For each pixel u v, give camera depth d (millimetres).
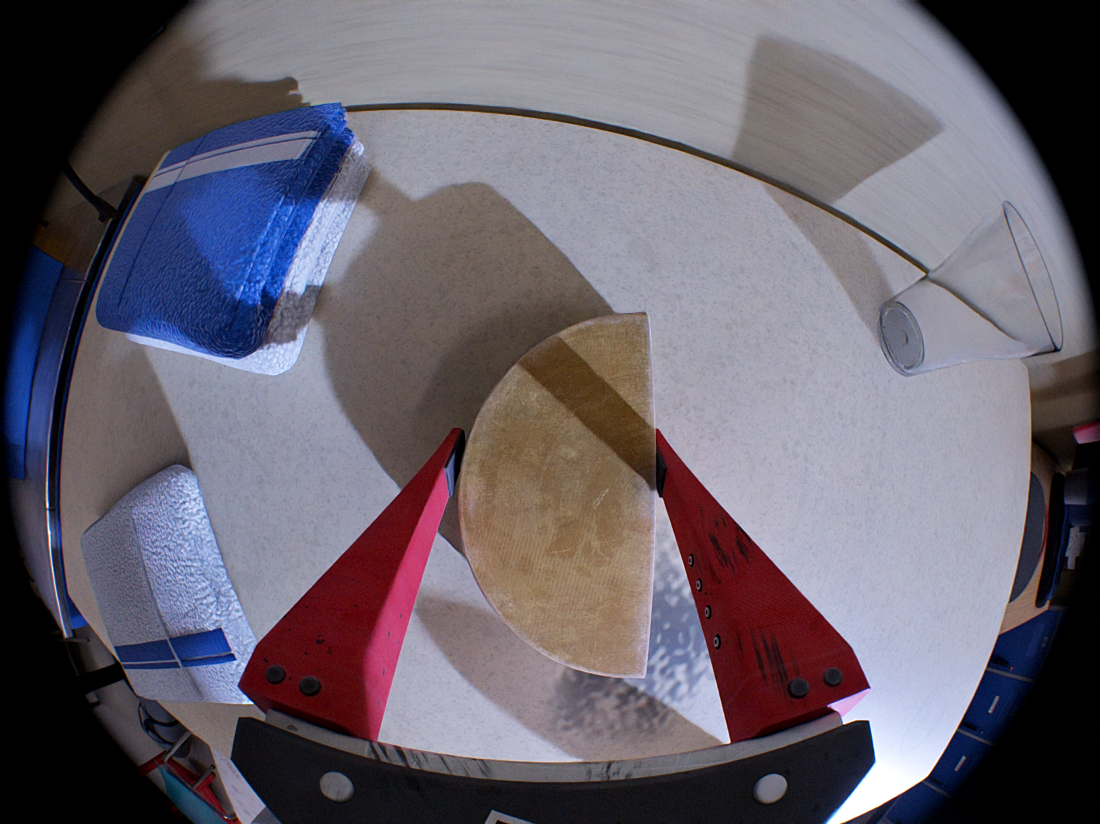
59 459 191
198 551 145
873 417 179
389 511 110
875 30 67
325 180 147
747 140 182
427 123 193
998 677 636
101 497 153
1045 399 226
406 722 151
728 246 188
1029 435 188
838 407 179
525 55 159
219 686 120
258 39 118
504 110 206
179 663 117
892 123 116
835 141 152
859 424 178
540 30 140
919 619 164
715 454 173
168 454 162
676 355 179
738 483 172
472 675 156
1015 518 176
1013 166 69
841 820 136
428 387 173
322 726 52
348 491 165
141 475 158
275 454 166
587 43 145
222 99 165
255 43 120
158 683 112
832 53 97
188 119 173
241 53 125
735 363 179
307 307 167
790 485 173
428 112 195
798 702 52
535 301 179
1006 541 173
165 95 129
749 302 184
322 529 162
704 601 90
